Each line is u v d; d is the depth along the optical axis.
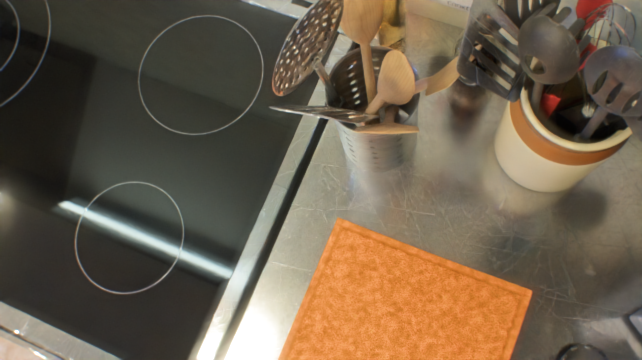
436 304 0.771
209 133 0.852
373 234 0.801
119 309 0.808
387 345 0.766
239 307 0.800
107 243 0.832
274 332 0.791
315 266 0.805
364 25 0.628
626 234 0.767
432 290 0.775
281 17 0.882
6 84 0.911
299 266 0.807
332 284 0.792
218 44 0.884
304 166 0.855
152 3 0.914
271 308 0.799
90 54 0.906
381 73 0.596
